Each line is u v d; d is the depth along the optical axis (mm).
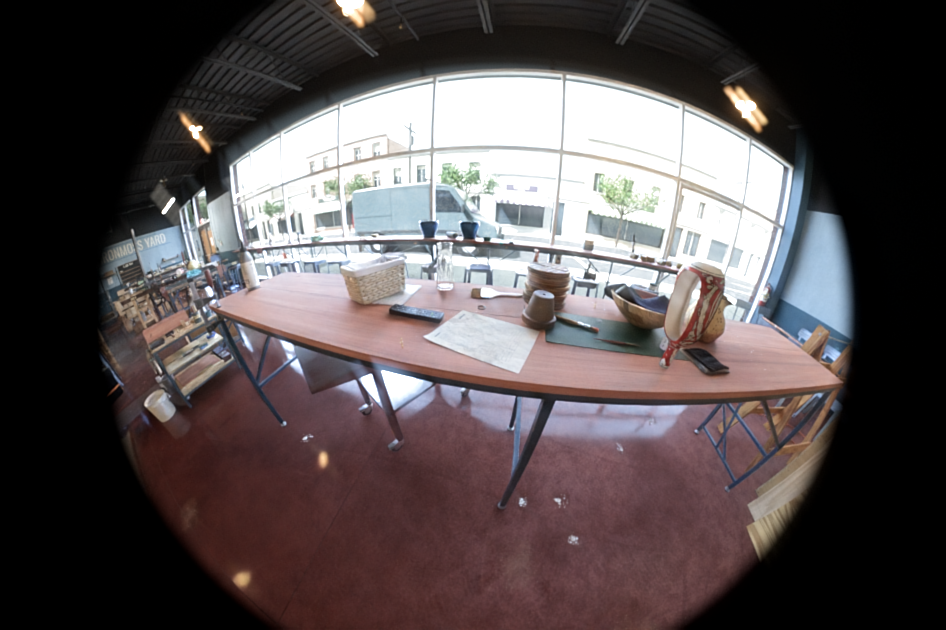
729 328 683
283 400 1403
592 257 2332
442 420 1478
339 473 996
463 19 1293
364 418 1414
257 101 1820
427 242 2654
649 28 825
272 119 2267
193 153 2177
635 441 1229
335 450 1132
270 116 2235
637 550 582
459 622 387
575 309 800
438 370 476
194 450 697
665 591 334
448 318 697
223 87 1083
